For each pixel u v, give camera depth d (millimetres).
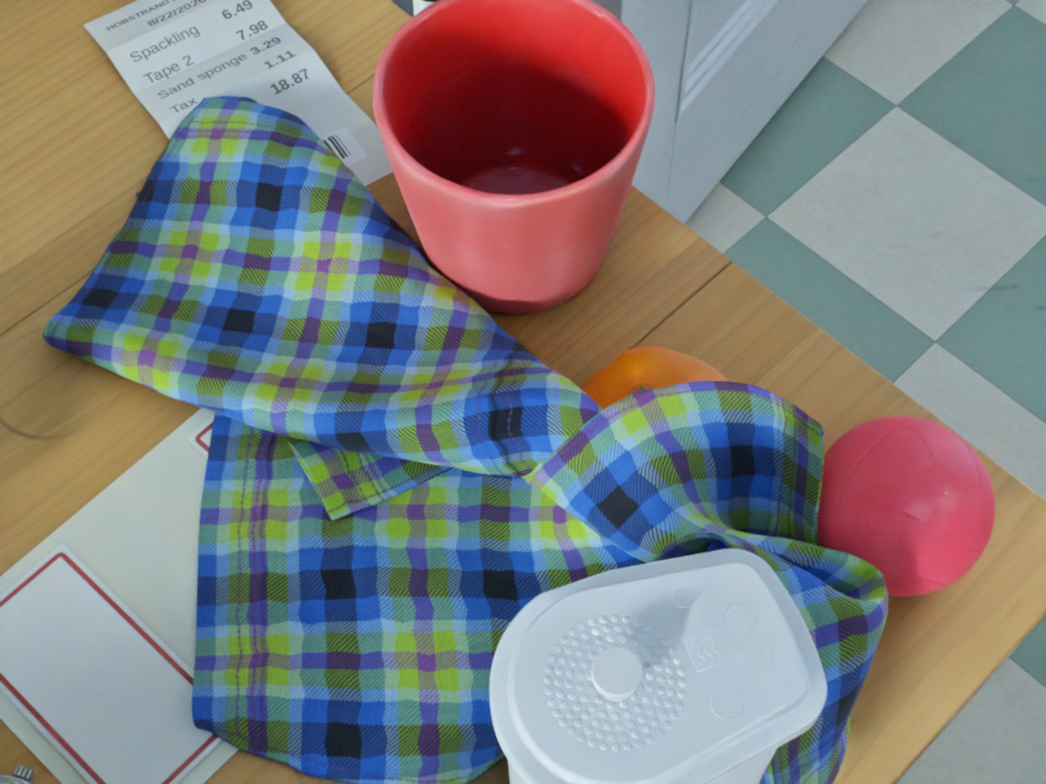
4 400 580
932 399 1454
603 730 372
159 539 547
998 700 1292
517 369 540
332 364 570
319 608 530
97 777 500
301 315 588
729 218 1571
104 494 557
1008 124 1641
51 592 535
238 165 620
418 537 543
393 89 552
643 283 609
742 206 1580
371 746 504
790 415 507
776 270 1536
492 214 518
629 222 626
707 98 1396
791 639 385
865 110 1652
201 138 633
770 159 1614
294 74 665
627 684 370
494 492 554
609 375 537
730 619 388
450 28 568
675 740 371
